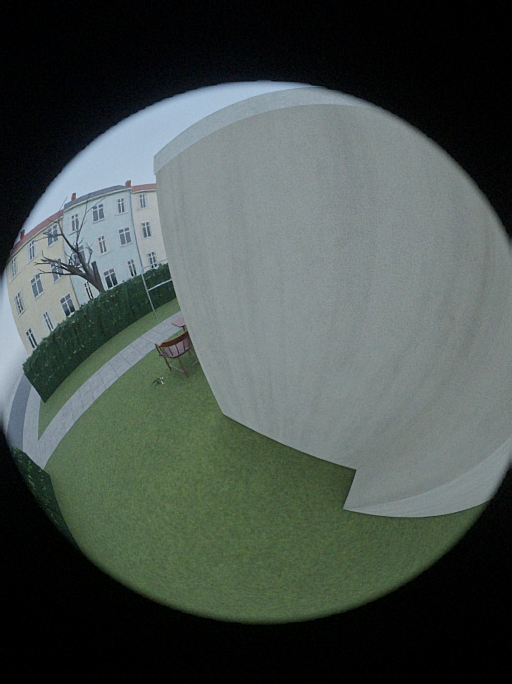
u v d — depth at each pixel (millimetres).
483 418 156
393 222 313
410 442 636
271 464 1527
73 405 2001
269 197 458
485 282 158
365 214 350
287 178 378
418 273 360
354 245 440
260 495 1262
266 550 769
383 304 502
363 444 1024
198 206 592
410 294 418
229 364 1258
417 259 336
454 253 220
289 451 1627
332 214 408
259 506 1167
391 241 359
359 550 569
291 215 475
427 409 584
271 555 718
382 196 274
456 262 232
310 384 943
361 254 446
